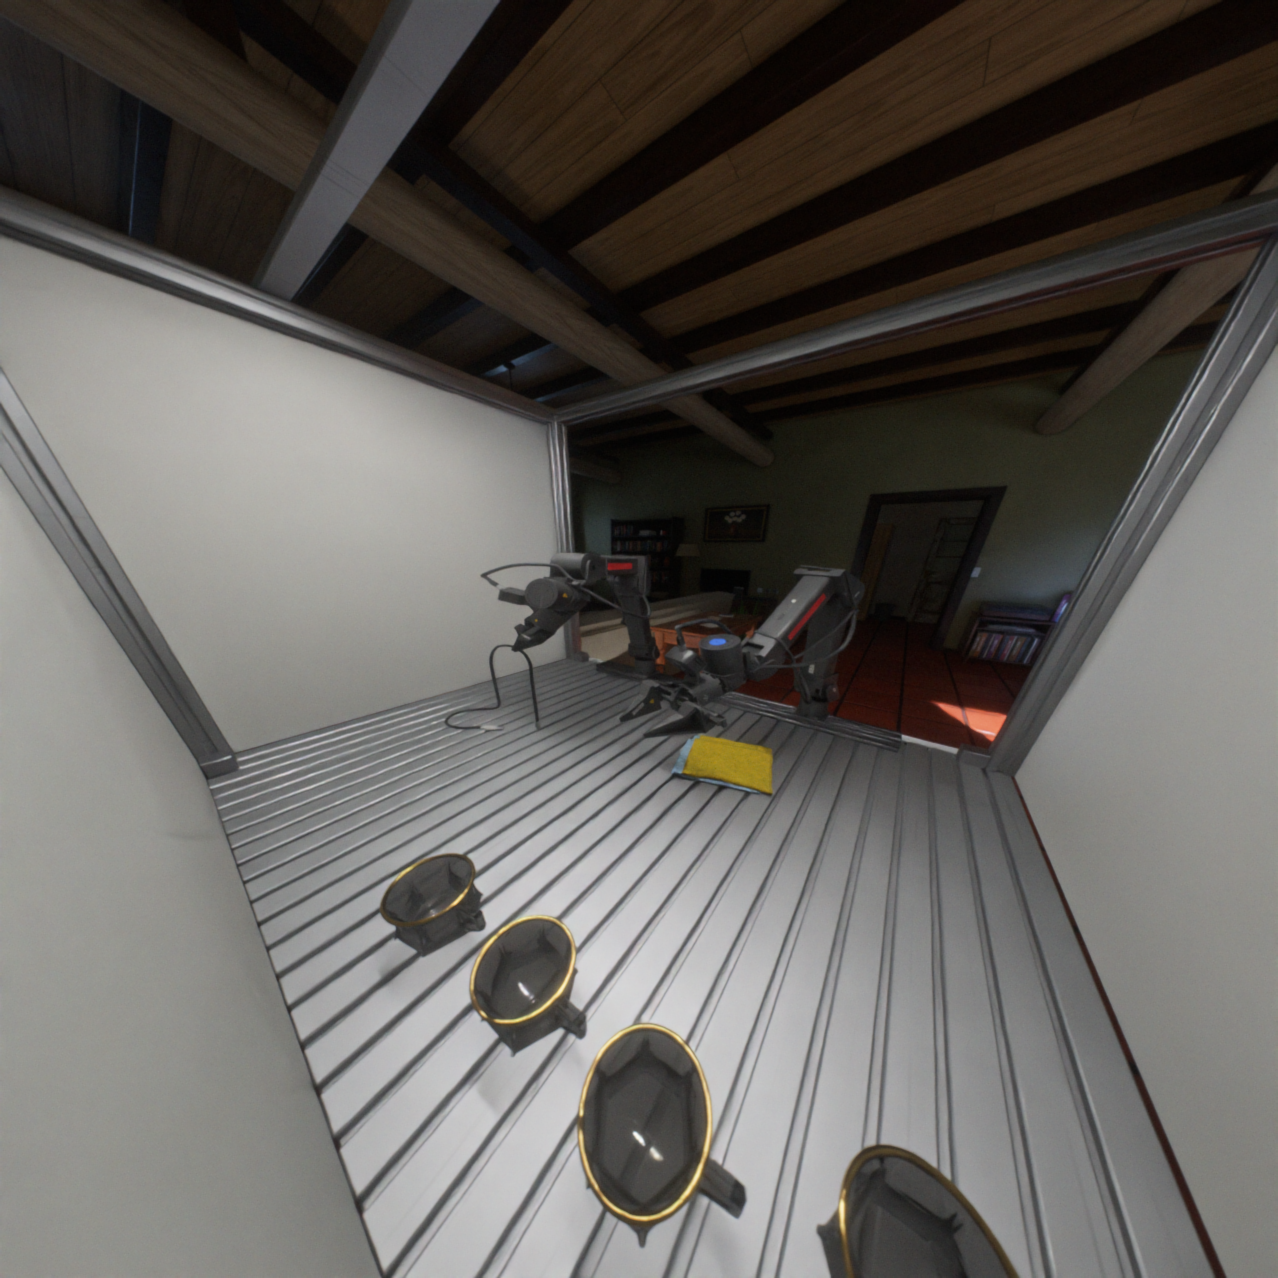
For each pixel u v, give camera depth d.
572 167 1.421
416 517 0.791
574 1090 0.257
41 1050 0.086
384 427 0.706
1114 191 1.429
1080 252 0.425
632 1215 0.176
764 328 2.260
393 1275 0.195
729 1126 0.248
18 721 0.155
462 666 0.973
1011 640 3.287
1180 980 0.265
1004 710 2.476
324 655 0.728
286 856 0.445
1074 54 1.076
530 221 1.544
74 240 0.411
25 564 0.294
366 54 0.278
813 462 4.073
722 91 1.176
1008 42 1.053
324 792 0.561
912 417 3.490
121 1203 0.084
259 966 0.292
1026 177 1.425
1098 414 2.876
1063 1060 0.278
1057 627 0.560
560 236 1.635
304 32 0.975
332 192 0.377
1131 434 2.821
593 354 1.979
